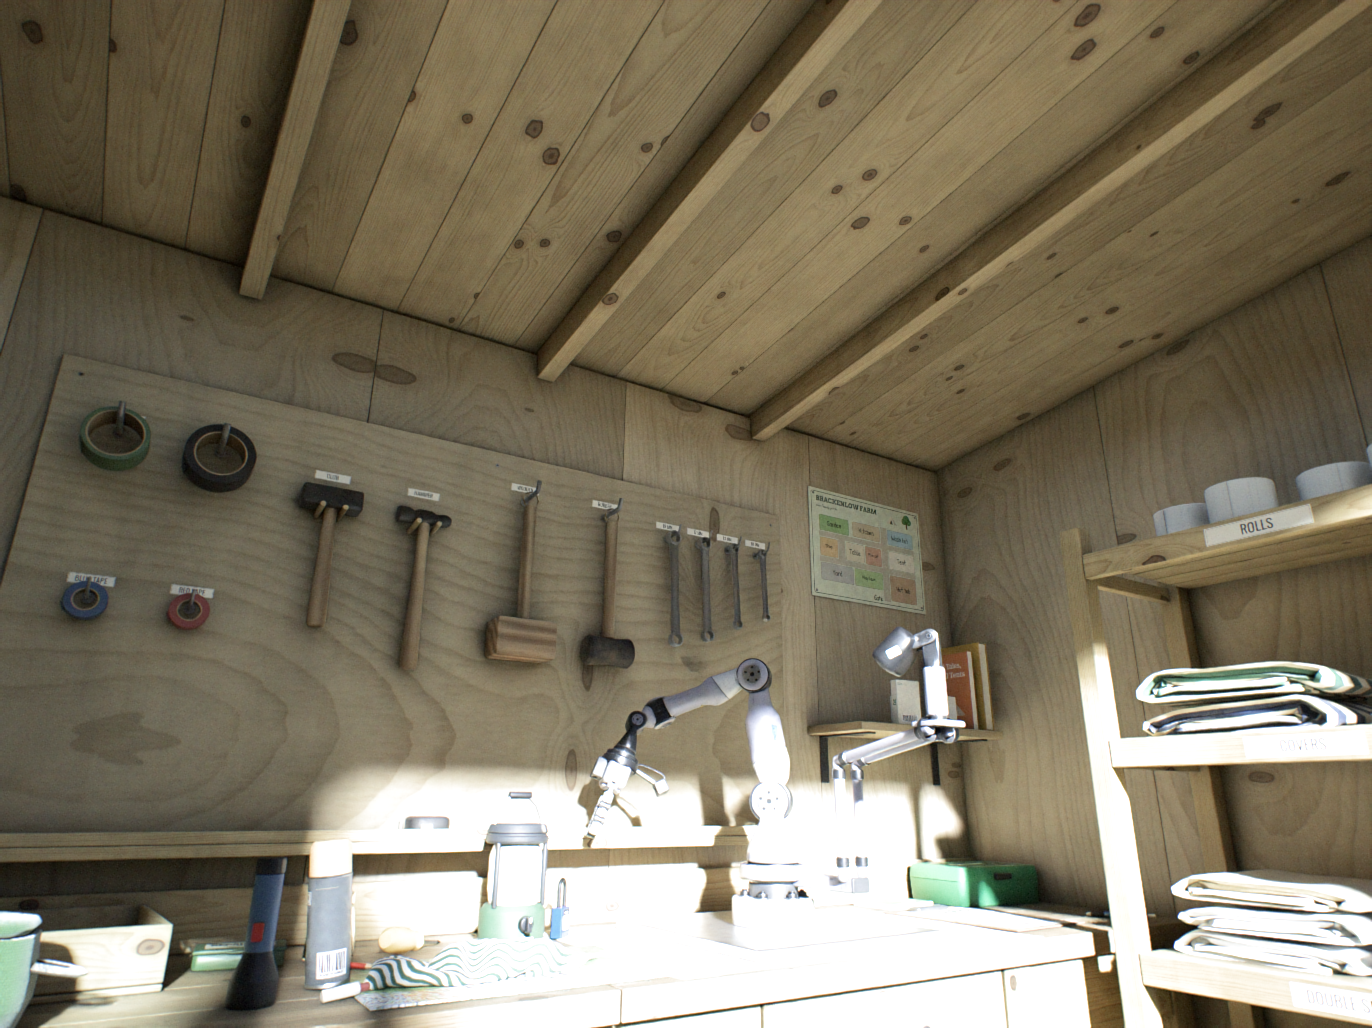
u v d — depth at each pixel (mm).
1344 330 1755
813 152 1469
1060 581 2197
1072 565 1738
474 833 1487
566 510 1863
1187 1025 1714
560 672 1756
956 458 2555
